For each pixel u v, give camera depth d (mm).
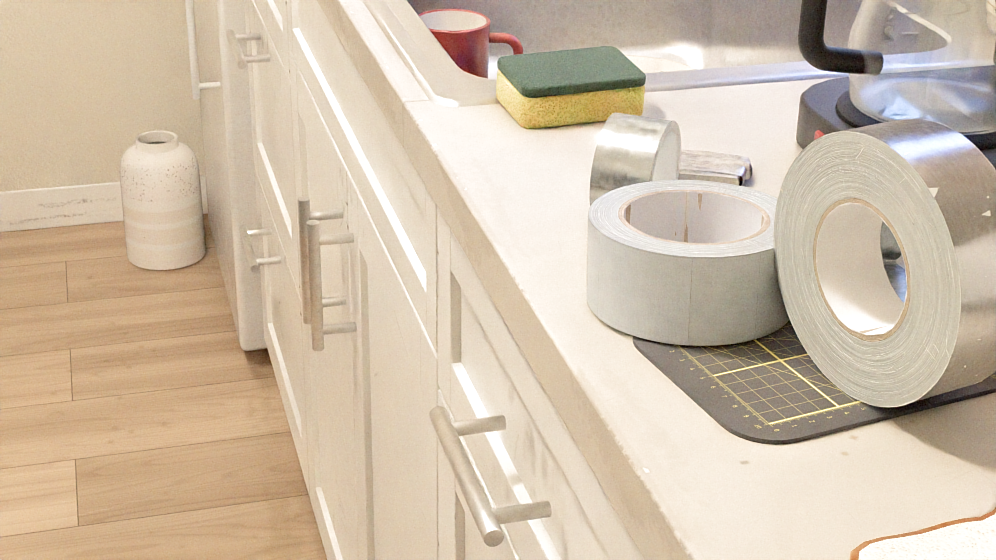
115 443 2400
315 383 1938
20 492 2277
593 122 1107
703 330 795
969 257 677
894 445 724
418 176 1142
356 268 1475
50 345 2679
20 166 3055
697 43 1788
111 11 2972
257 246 2505
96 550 2153
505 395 984
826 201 745
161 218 2899
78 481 2305
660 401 757
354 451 1617
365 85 1323
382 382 1446
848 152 724
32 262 2974
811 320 775
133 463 2351
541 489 921
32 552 2146
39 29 2950
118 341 2696
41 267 2955
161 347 2679
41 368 2607
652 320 800
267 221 2243
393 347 1368
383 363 1429
